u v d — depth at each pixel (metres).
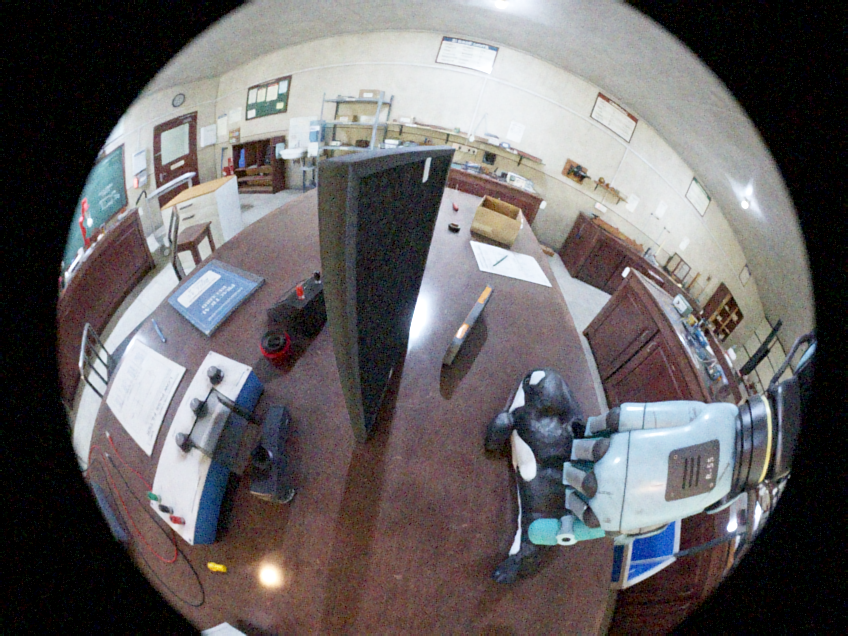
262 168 2.672
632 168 2.194
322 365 0.399
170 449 0.154
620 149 2.059
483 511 0.291
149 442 0.163
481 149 2.672
